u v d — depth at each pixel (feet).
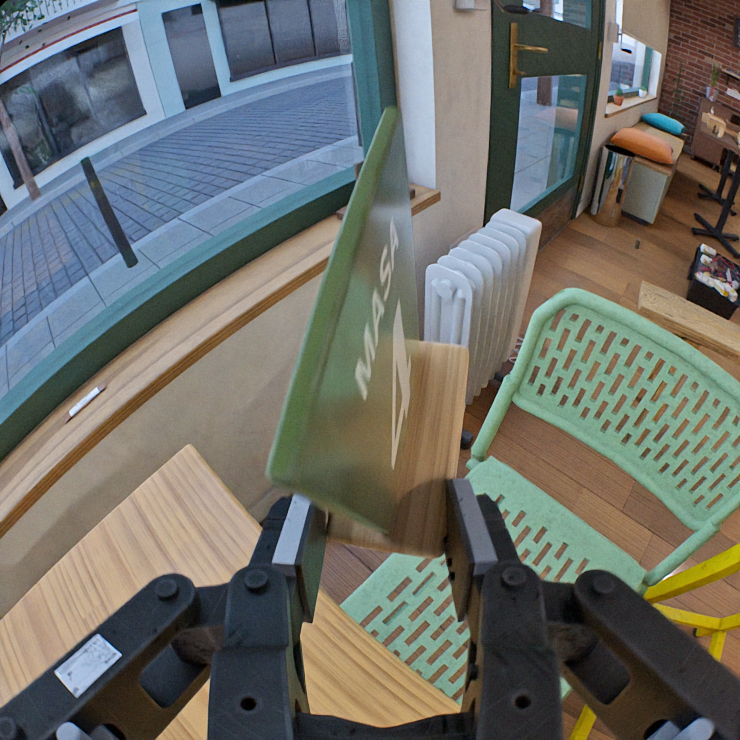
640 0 4.045
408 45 2.170
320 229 2.693
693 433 1.352
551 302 1.595
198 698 0.711
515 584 0.214
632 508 3.187
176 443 2.310
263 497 3.369
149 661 0.164
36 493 1.517
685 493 1.447
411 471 0.370
